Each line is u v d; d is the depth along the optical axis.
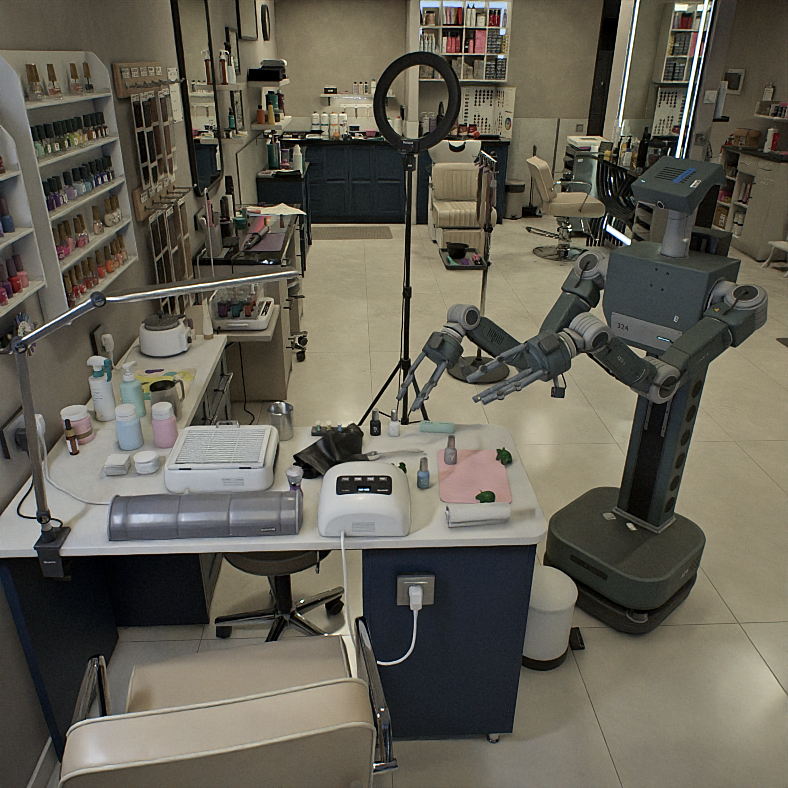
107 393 1.925
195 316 3.210
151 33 2.814
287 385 3.932
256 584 2.452
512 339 1.956
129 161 2.518
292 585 2.449
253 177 5.501
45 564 1.461
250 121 5.449
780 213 6.251
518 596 1.625
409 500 1.548
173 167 2.990
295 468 1.586
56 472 1.715
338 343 4.513
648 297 1.879
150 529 1.459
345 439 1.777
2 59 1.534
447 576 1.587
